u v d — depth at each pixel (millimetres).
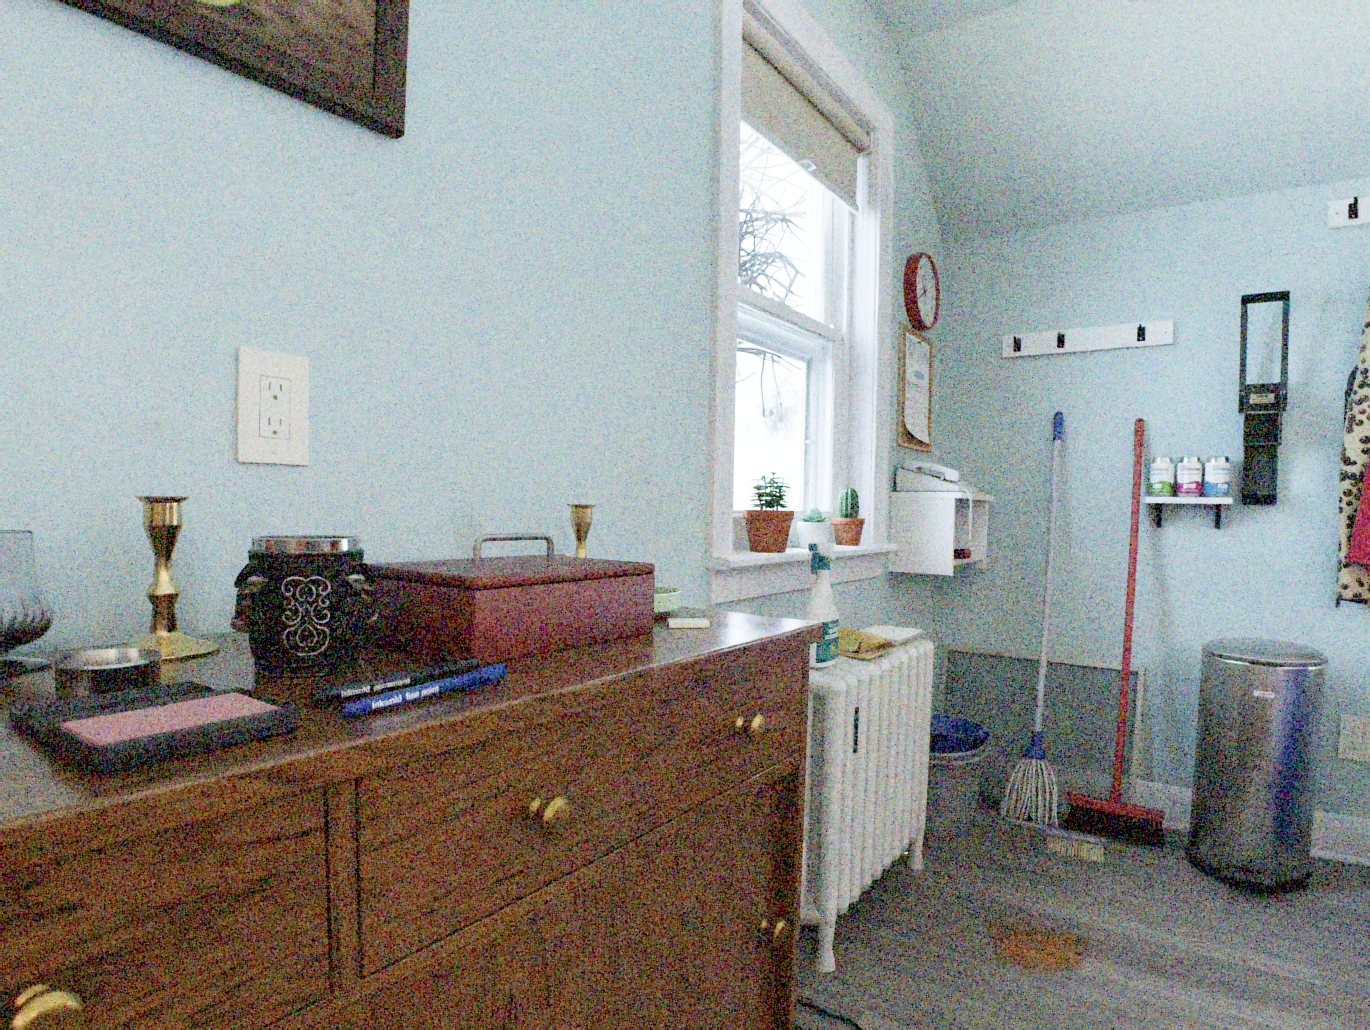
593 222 1227
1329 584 2041
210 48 727
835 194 2051
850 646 1818
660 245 1372
